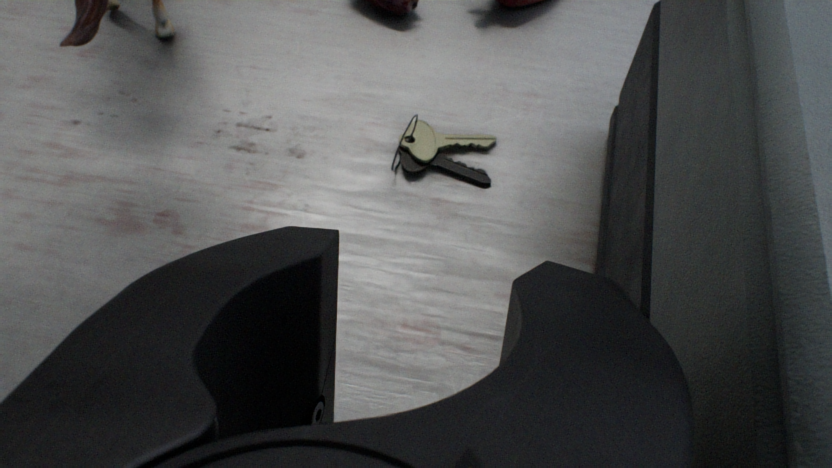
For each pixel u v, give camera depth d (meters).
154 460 0.063
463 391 0.075
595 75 0.359
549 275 0.122
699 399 0.123
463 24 0.383
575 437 0.069
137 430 0.065
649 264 0.190
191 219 0.294
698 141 0.161
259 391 0.109
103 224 0.291
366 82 0.351
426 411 0.072
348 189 0.306
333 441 0.066
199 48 0.365
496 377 0.079
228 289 0.095
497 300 0.272
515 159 0.320
